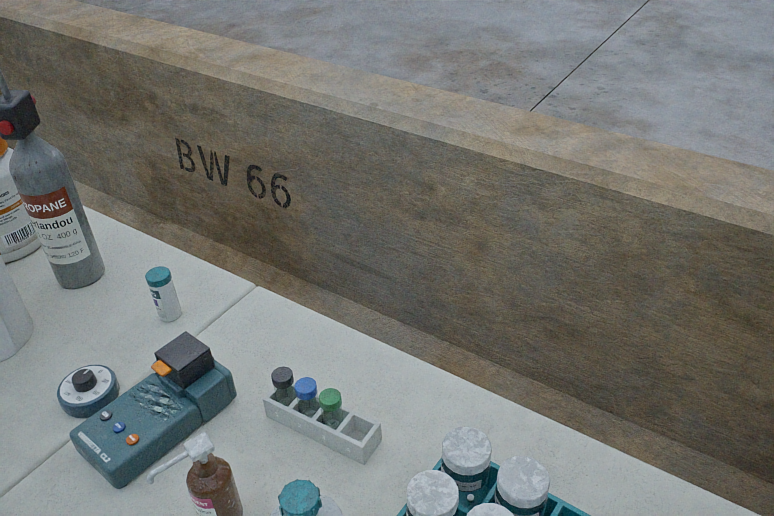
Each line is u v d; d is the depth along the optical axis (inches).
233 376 35.41
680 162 44.70
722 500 28.90
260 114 59.13
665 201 42.48
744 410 45.97
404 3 166.46
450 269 55.02
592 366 51.47
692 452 49.81
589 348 50.86
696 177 43.24
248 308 39.43
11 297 36.55
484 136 48.42
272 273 68.25
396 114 51.73
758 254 40.64
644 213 43.49
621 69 131.99
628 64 133.66
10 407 34.39
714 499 28.94
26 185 36.83
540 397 55.20
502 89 127.23
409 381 34.68
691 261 43.21
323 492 29.94
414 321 60.26
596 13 155.99
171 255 43.63
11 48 76.93
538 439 31.64
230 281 41.38
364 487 30.05
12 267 43.31
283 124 58.11
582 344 51.05
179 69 62.40
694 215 41.73
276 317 38.75
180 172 69.69
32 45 74.24
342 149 55.61
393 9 163.44
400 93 54.37
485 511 24.66
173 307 38.37
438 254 55.01
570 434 31.79
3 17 74.92
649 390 49.56
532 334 53.33
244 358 36.37
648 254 44.65
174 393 32.49
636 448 51.65
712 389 46.60
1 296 35.73
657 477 29.86
